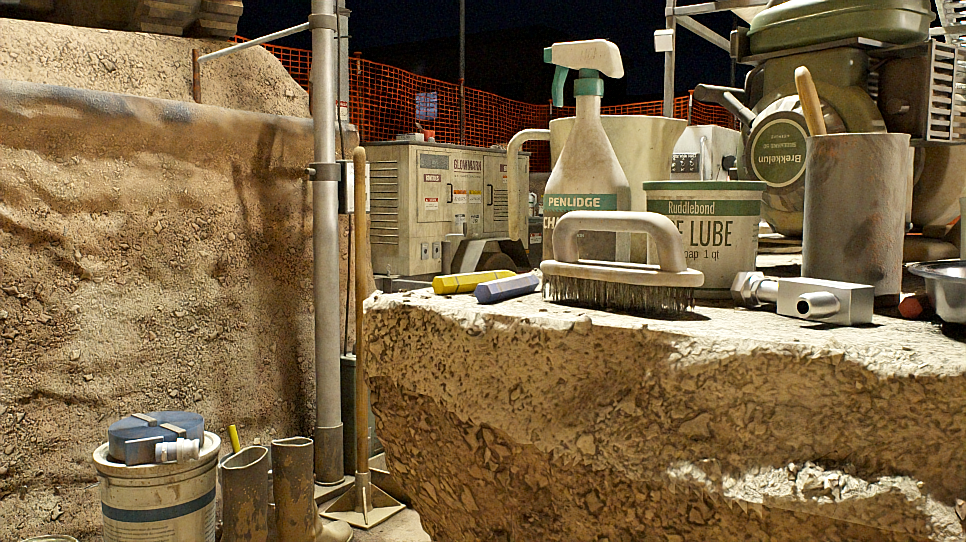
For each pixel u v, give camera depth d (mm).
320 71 2524
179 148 2406
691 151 4291
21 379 1995
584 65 829
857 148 659
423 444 684
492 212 5970
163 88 2445
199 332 2466
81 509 2101
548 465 594
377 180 5256
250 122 2610
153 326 2319
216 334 2519
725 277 719
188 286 2426
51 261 2073
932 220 986
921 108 847
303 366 2787
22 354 1999
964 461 445
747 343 523
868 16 848
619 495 557
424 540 2307
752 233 728
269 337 2677
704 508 516
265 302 2678
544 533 603
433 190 5321
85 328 2146
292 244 2768
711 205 710
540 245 6713
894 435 468
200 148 2483
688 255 722
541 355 607
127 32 2461
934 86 829
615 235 812
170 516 1921
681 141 4319
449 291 752
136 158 2286
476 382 639
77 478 2098
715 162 4266
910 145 903
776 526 486
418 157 5161
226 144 2561
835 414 489
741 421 518
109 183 2208
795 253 1335
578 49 832
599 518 568
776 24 931
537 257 6694
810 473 475
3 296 1966
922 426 460
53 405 2062
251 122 2613
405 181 5118
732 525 505
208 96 2579
